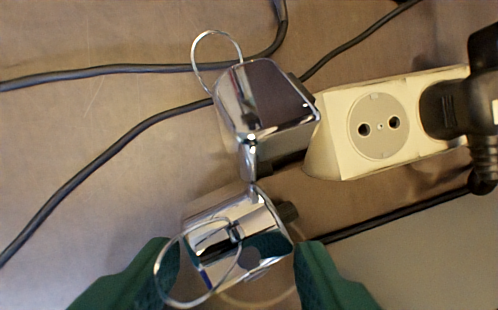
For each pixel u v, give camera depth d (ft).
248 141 0.254
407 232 0.423
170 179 0.410
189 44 0.410
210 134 0.425
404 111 0.381
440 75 0.399
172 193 0.412
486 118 0.310
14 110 0.349
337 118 0.351
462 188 0.593
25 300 0.362
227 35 0.340
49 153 0.363
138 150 0.395
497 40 0.368
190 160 0.418
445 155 0.574
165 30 0.399
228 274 0.258
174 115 0.399
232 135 0.261
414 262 0.337
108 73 0.375
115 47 0.381
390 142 0.376
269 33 0.447
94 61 0.374
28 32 0.350
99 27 0.374
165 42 0.400
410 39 0.533
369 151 0.367
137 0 0.386
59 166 0.367
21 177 0.355
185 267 0.423
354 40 0.474
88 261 0.382
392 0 0.517
